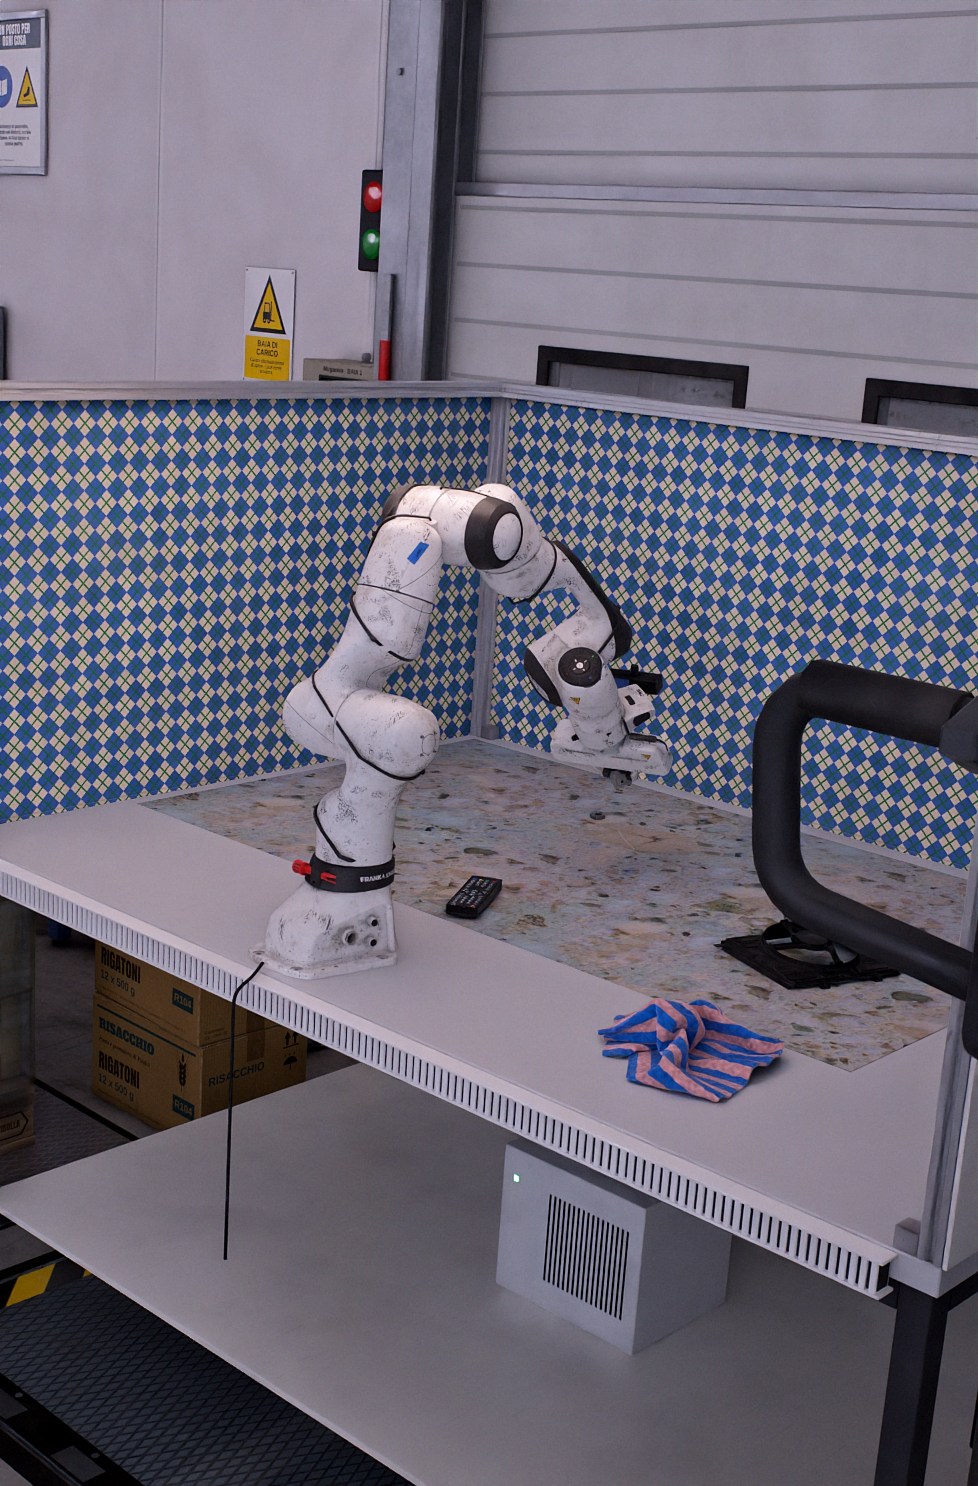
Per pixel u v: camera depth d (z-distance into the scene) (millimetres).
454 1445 2758
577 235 4103
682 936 2917
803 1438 2828
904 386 3596
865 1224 2056
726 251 3840
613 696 3001
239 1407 3210
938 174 3557
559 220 4132
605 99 4074
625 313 4041
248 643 3580
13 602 3184
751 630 3586
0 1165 3994
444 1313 3104
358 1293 3147
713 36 3861
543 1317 3110
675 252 3929
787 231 3734
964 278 3485
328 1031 2543
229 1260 3224
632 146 4042
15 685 3223
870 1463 2778
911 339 3578
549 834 3400
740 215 3803
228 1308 3078
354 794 2664
